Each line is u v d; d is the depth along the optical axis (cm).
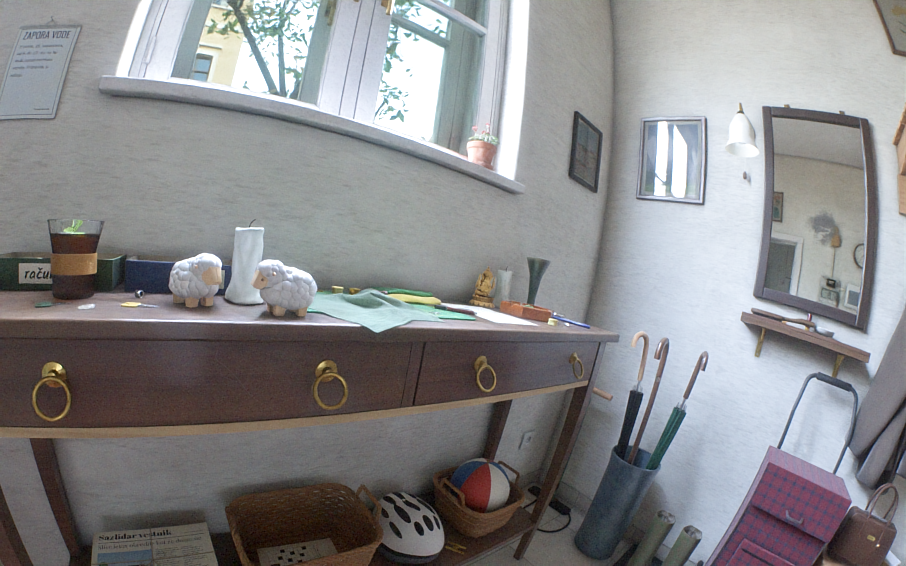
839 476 49.3
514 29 96.0
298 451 92.7
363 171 80.6
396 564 87.2
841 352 49.8
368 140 79.0
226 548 82.0
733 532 65.6
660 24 93.5
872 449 35.7
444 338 56.9
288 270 46.4
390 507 95.1
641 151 116.9
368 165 80.7
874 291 41.8
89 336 32.0
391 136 78.2
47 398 32.8
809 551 41.8
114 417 37.9
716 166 91.1
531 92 99.3
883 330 39.0
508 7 96.2
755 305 84.0
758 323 76.3
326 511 94.6
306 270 80.8
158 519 77.0
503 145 107.2
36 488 58.6
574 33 102.8
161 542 66.4
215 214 67.5
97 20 41.3
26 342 30.2
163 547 65.2
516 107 100.8
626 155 124.8
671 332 114.0
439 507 110.3
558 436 159.1
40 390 32.1
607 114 124.1
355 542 87.4
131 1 43.1
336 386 53.0
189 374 41.8
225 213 68.5
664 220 113.9
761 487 60.1
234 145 65.1
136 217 59.6
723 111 82.7
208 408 44.1
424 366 60.4
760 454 78.8
